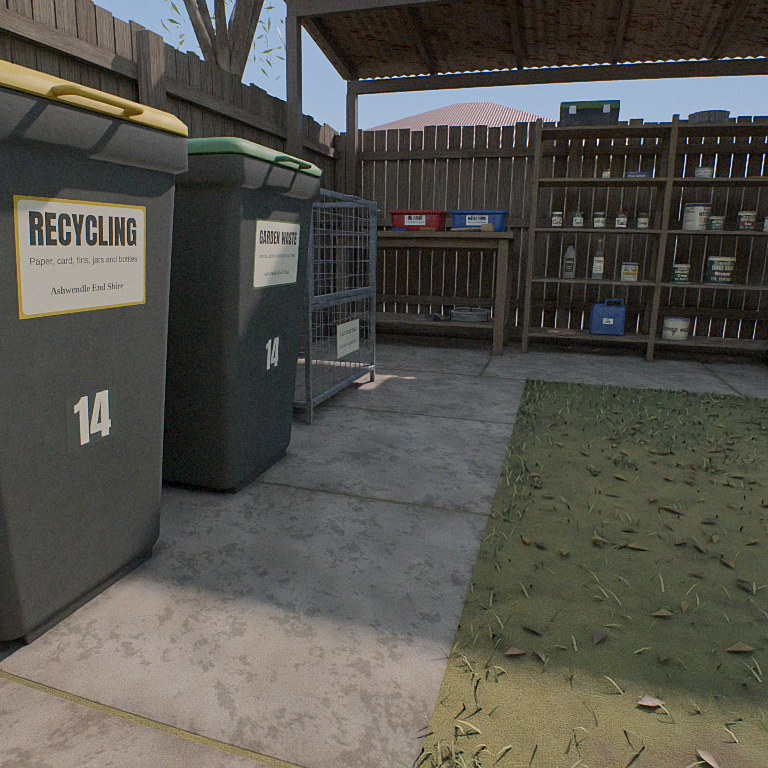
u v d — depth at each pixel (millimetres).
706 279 3903
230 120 3305
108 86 2401
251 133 3537
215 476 1715
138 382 1225
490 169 4590
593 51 4033
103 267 1072
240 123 3409
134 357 1199
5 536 971
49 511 1053
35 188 906
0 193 851
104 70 2361
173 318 1601
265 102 3664
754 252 4169
